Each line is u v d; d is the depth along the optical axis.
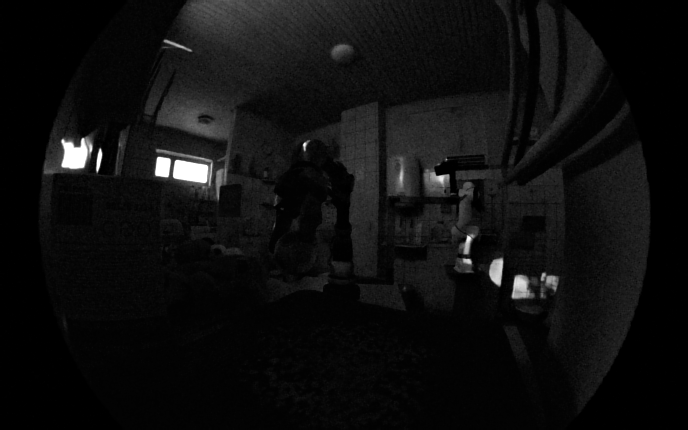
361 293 0.909
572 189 0.107
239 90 2.148
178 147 3.164
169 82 1.164
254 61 1.668
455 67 1.646
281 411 0.077
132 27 0.118
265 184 3.092
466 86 1.919
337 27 1.311
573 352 0.066
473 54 1.391
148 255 0.137
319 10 1.119
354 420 0.069
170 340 0.142
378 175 2.447
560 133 0.066
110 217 0.107
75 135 0.182
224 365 0.101
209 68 1.624
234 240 1.381
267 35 1.340
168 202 3.069
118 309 0.104
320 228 3.267
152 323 0.131
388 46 1.513
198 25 1.004
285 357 0.122
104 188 0.101
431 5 0.968
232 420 0.063
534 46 0.077
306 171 0.320
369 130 2.529
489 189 1.916
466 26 1.081
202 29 1.068
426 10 1.028
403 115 2.539
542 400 0.075
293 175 0.331
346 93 2.356
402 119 2.567
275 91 2.260
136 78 0.269
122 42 0.135
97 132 0.397
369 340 0.150
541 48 0.092
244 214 2.772
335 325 0.172
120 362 0.061
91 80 0.151
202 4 0.794
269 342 0.136
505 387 0.073
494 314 1.607
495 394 0.070
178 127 2.838
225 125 3.066
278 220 0.333
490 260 1.682
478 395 0.074
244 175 2.753
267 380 0.098
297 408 0.075
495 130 1.921
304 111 2.814
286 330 0.157
